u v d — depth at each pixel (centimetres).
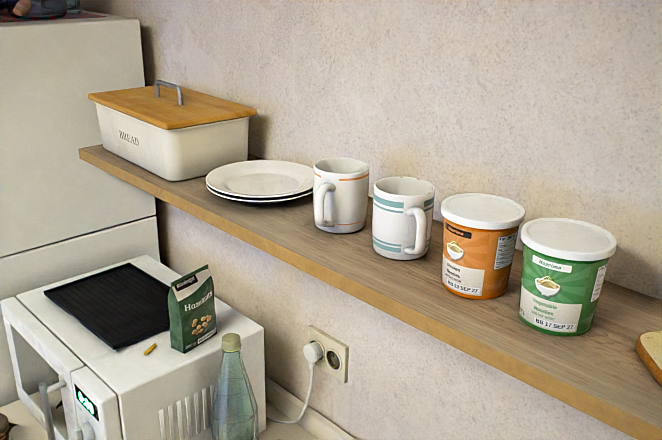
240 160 124.2
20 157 135.5
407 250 87.0
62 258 148.2
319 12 110.2
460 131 95.5
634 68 75.8
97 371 114.4
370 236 96.3
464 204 80.0
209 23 133.6
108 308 132.0
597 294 70.9
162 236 172.1
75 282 141.4
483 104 91.6
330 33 109.6
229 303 155.6
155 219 162.4
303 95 118.3
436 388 112.3
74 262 150.6
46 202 142.0
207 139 117.6
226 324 129.5
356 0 103.7
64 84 137.5
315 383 138.1
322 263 87.6
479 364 104.0
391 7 99.0
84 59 138.9
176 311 117.6
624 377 65.1
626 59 76.2
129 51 145.4
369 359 123.3
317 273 88.1
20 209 138.5
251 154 134.3
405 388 118.1
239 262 147.9
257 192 108.6
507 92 88.4
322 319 130.8
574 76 81.2
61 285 139.5
